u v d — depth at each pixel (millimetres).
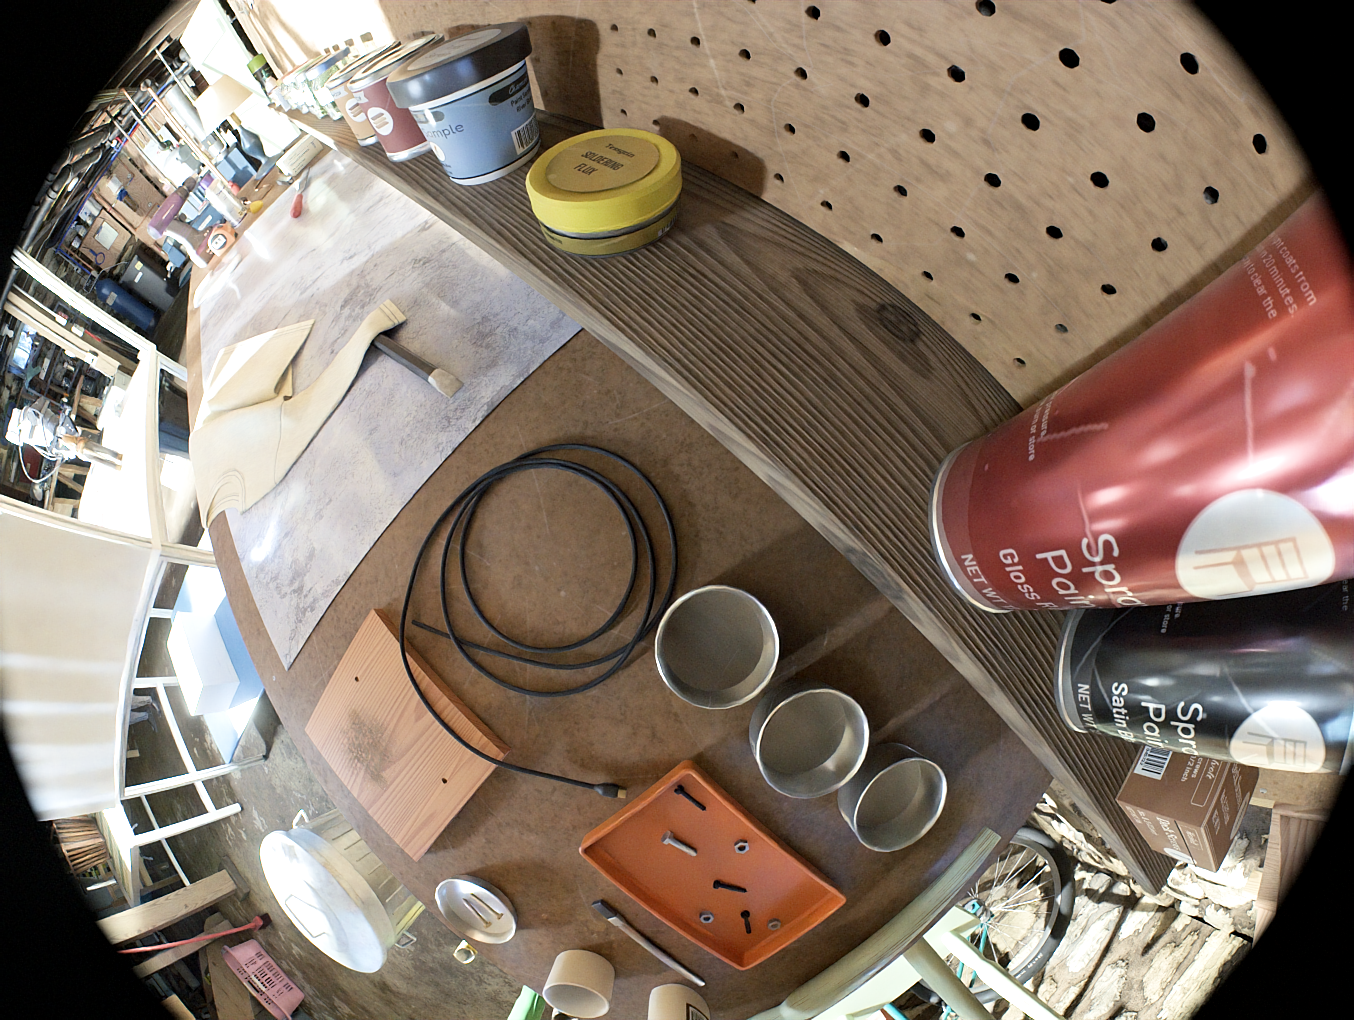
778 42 79
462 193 163
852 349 139
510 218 156
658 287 144
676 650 298
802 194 136
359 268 394
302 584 305
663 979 226
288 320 381
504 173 163
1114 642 87
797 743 282
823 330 141
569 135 173
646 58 112
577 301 144
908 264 128
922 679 293
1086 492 60
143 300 1437
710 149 144
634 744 285
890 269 136
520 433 338
